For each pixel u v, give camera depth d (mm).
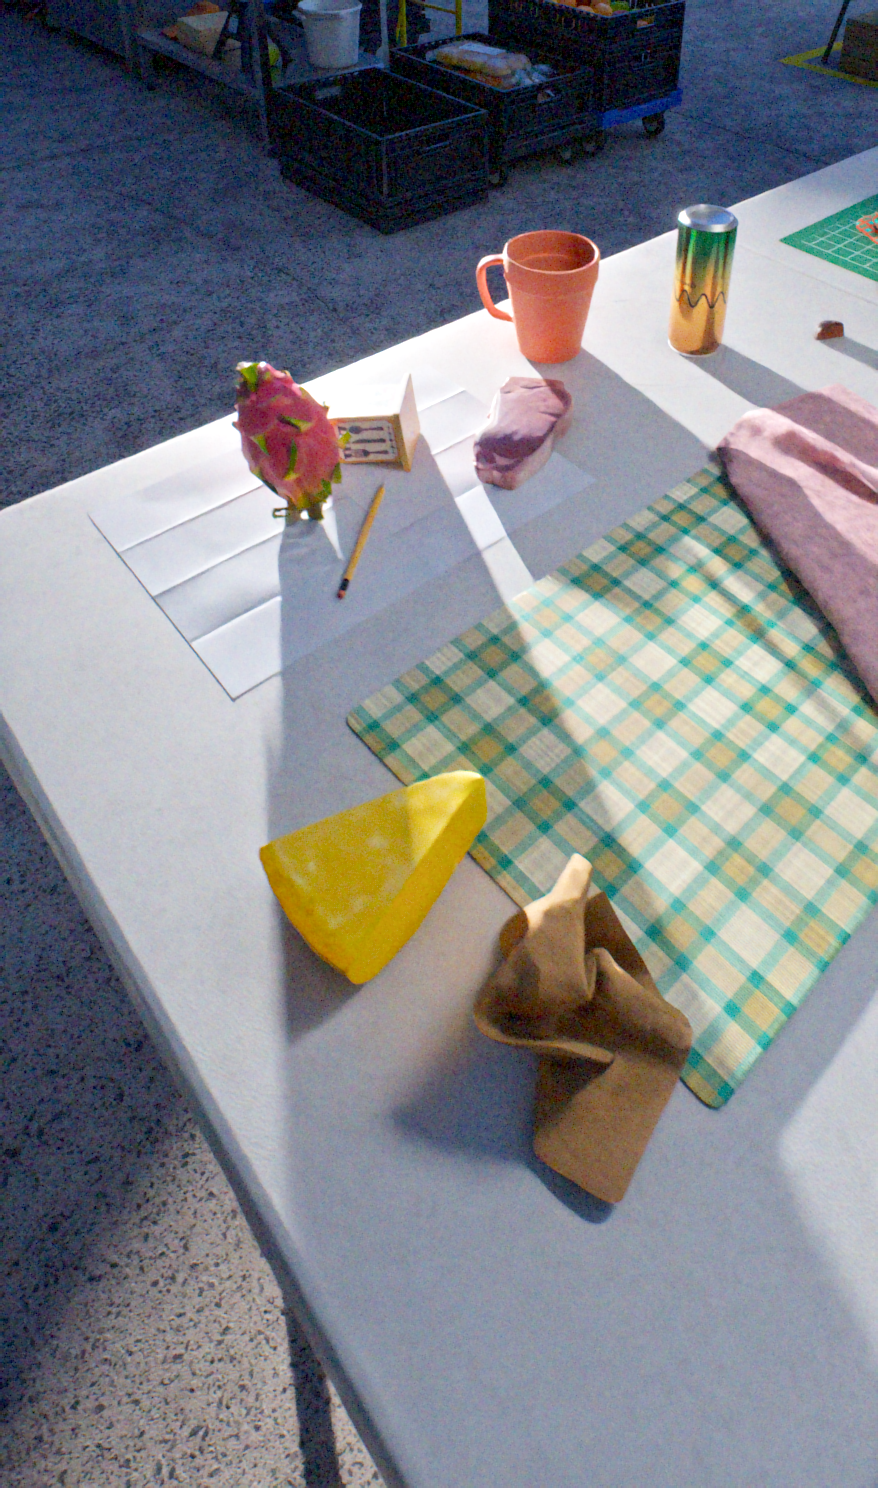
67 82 4065
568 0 3637
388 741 638
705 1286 421
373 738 640
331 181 3075
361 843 533
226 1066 485
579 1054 434
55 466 2015
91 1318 953
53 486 1964
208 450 887
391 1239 431
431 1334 406
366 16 4154
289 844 533
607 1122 460
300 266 2771
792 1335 409
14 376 2281
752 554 791
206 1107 472
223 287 2659
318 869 521
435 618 729
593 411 953
